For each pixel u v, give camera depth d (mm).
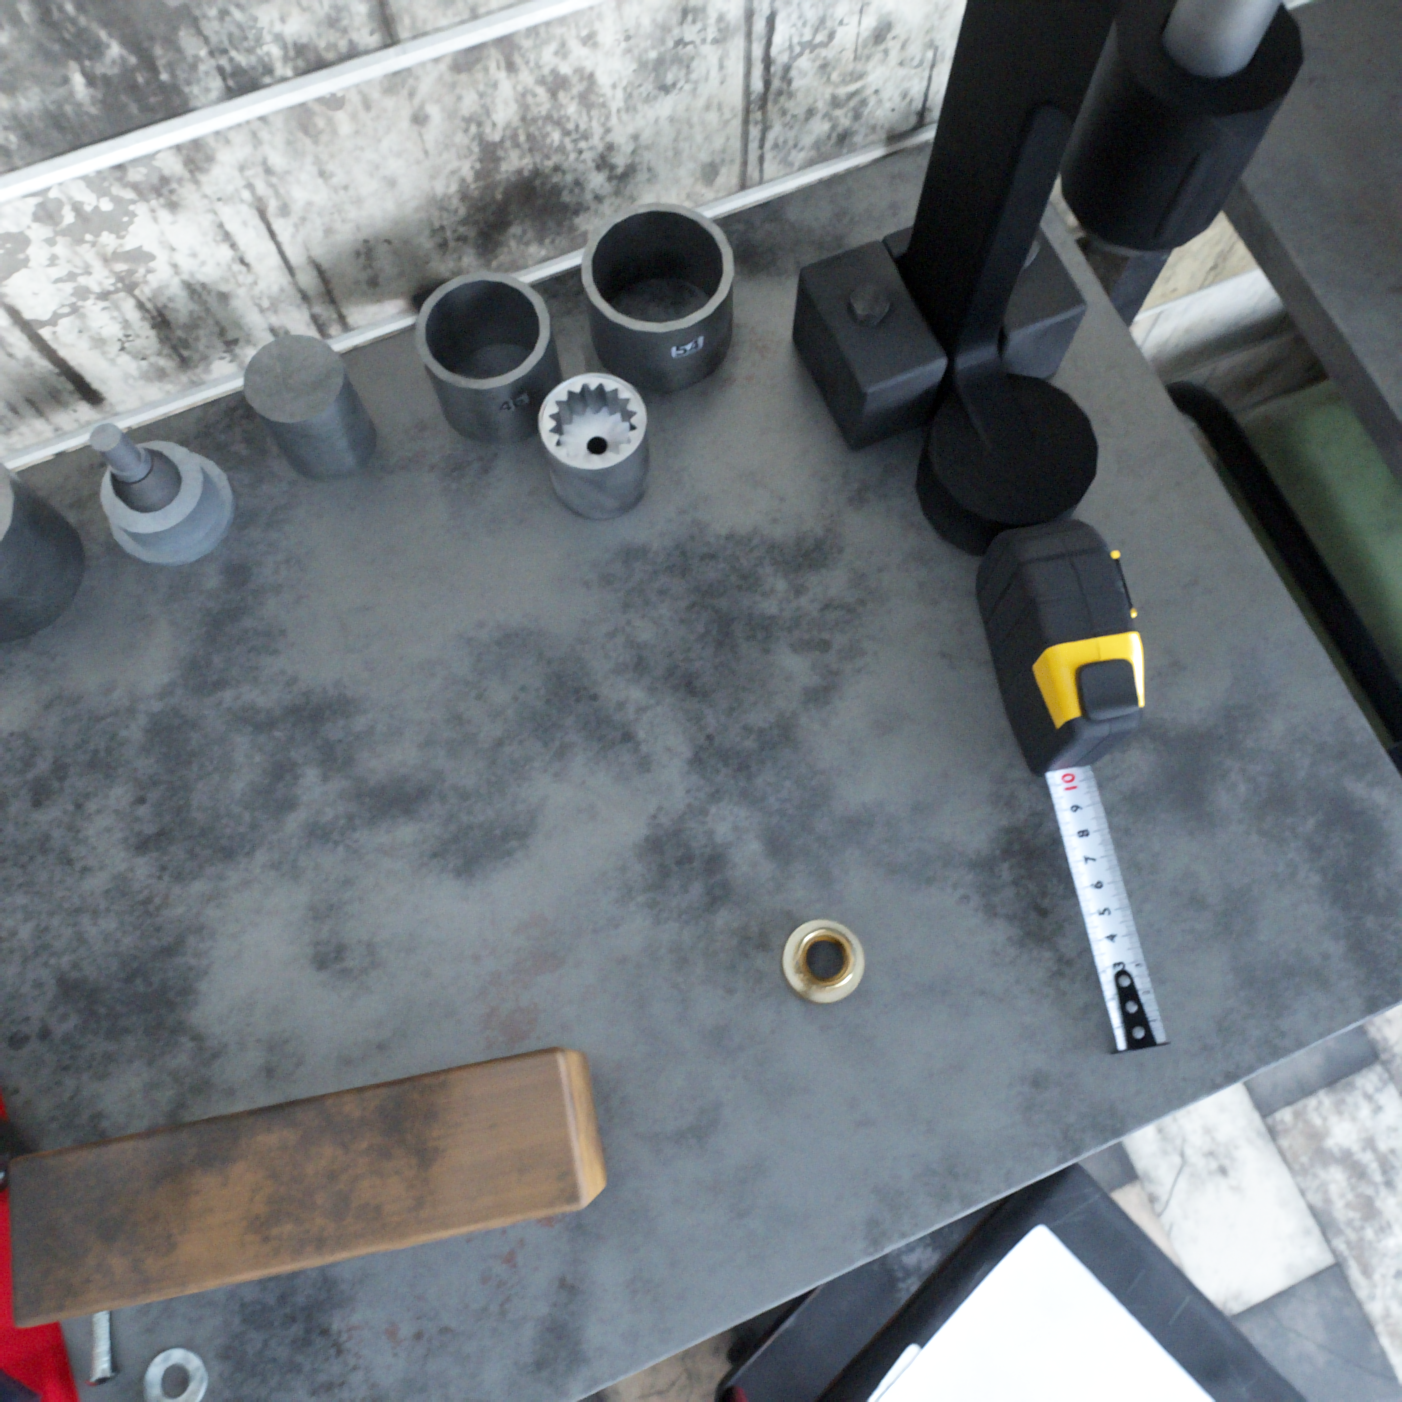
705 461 524
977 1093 449
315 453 496
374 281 544
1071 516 517
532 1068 379
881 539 514
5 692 492
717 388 534
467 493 519
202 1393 418
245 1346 423
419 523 515
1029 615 439
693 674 496
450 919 467
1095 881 466
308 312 545
